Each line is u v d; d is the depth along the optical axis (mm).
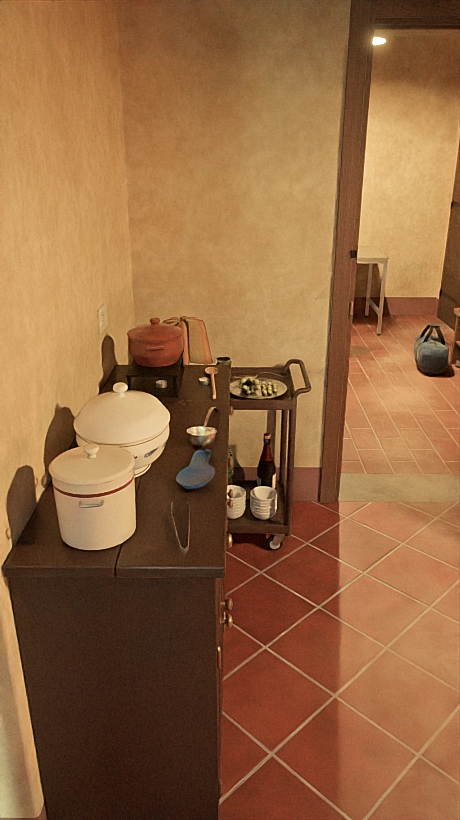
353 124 2527
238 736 1933
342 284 2774
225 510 1437
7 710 1365
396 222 6436
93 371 2057
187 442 1767
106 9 2244
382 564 2731
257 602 2502
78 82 1848
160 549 1296
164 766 1485
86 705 1412
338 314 2826
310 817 1699
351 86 2475
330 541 2891
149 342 2078
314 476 3163
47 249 1549
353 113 2511
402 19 2400
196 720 1427
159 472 1603
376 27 2446
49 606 1306
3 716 1372
